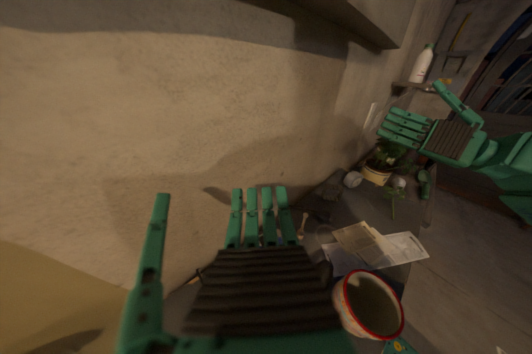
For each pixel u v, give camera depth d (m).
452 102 0.219
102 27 0.078
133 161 0.131
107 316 0.189
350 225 0.366
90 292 0.155
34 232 0.097
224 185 0.228
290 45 0.181
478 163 0.188
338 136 0.452
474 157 0.190
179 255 0.236
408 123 0.253
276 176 0.318
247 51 0.151
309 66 0.222
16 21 0.058
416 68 0.537
